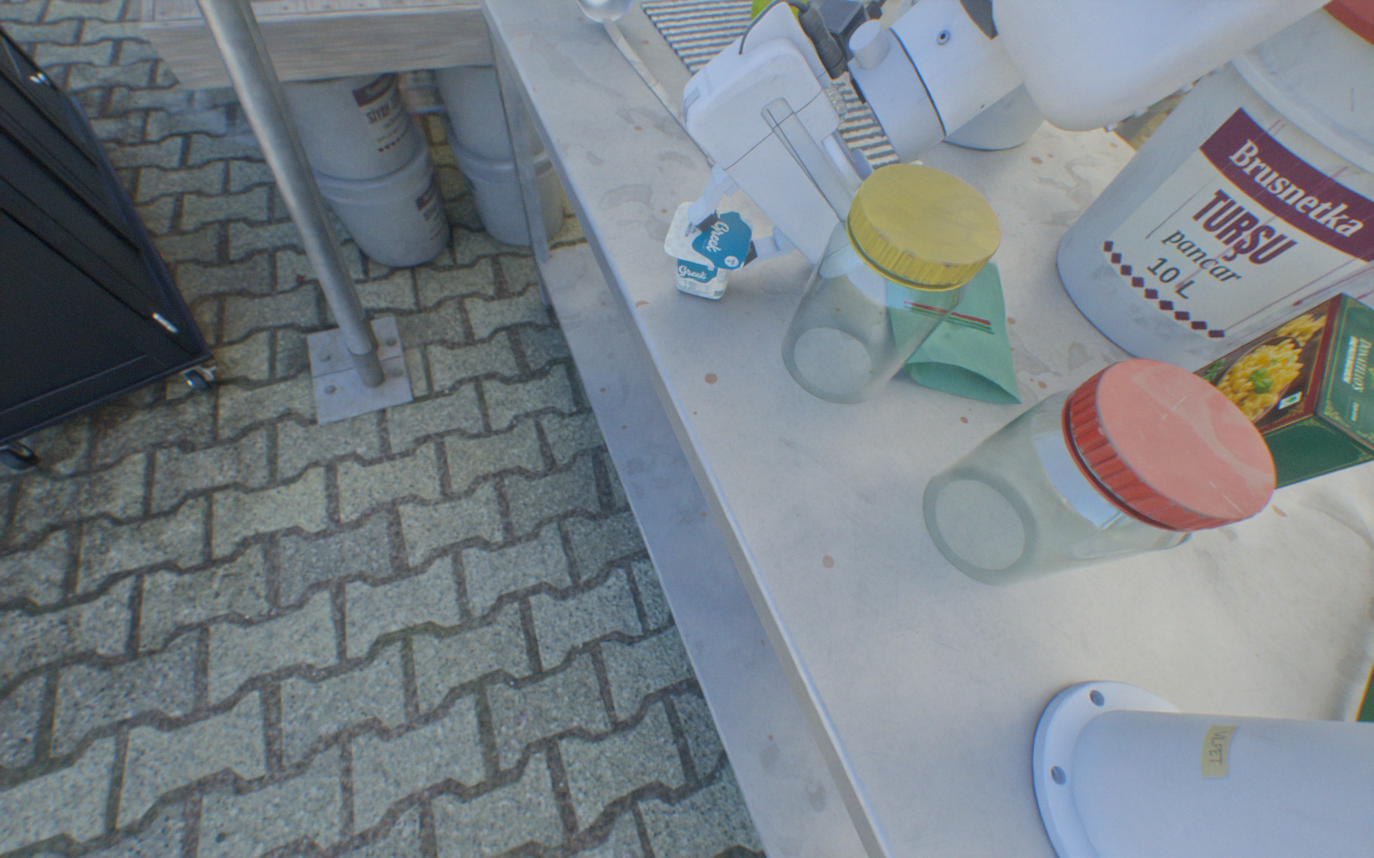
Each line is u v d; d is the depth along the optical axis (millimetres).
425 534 1069
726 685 844
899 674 301
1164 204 387
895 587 325
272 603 975
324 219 927
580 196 461
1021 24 221
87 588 947
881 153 544
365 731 900
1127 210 418
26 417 959
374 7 876
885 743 283
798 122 311
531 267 1450
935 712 294
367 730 901
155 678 896
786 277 444
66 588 946
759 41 278
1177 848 221
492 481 1141
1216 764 217
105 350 972
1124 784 248
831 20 356
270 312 1273
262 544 1022
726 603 906
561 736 934
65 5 1737
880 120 301
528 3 605
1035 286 480
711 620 889
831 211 371
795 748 813
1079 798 269
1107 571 350
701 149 511
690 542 950
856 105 583
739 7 657
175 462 1073
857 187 345
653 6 631
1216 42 177
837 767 287
